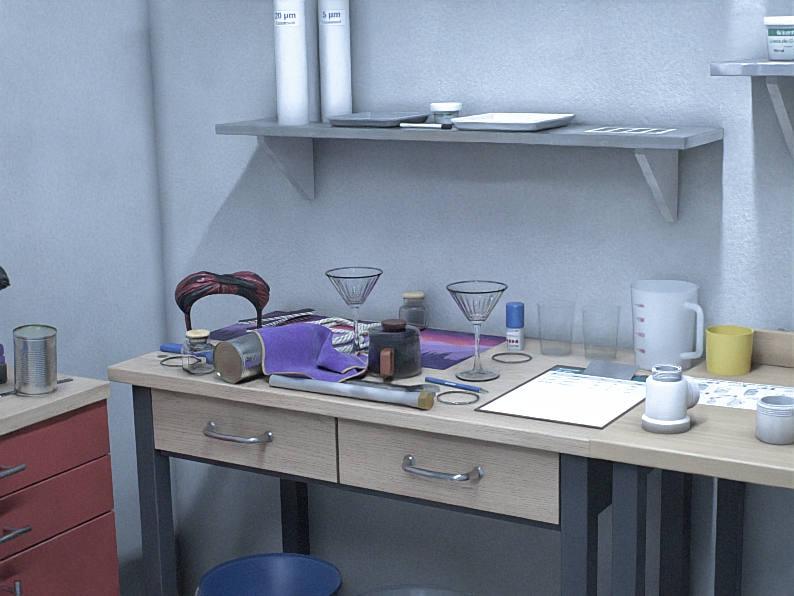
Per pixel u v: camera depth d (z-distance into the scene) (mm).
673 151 2385
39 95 2728
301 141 2781
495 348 2558
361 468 2260
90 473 2449
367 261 2802
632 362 2433
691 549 2543
